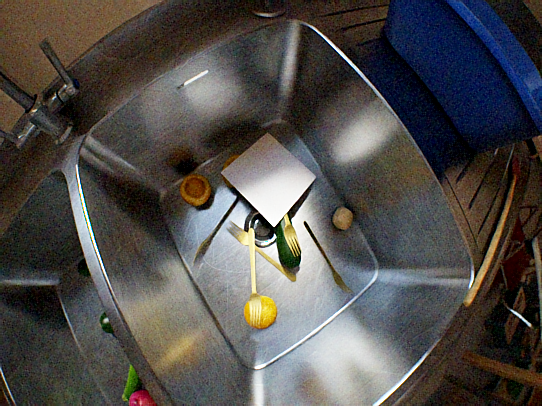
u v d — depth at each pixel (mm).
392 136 278
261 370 423
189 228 504
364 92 284
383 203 373
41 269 380
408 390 176
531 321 633
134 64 275
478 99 186
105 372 415
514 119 139
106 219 269
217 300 470
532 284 779
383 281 439
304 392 280
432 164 239
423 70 260
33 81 181
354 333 350
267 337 451
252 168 491
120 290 223
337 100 350
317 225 506
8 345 207
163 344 240
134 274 272
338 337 374
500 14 223
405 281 364
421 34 219
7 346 203
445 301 233
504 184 242
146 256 335
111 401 393
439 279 274
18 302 296
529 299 767
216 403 248
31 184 234
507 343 688
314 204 516
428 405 844
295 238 451
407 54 271
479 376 838
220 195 521
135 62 276
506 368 492
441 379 884
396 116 254
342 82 314
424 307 264
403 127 252
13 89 132
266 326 434
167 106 320
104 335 440
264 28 292
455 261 243
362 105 303
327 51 300
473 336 932
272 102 491
